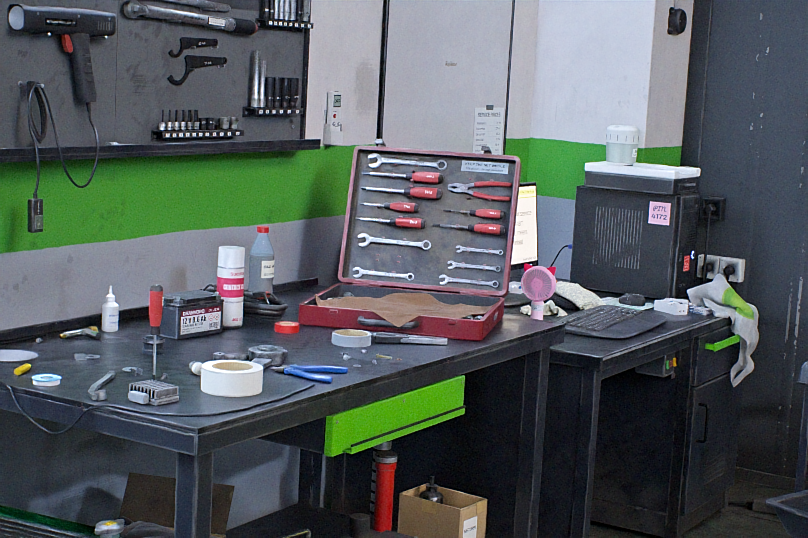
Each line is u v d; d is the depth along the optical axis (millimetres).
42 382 2870
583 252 5135
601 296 5039
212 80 3836
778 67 5328
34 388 2849
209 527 2724
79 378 2954
